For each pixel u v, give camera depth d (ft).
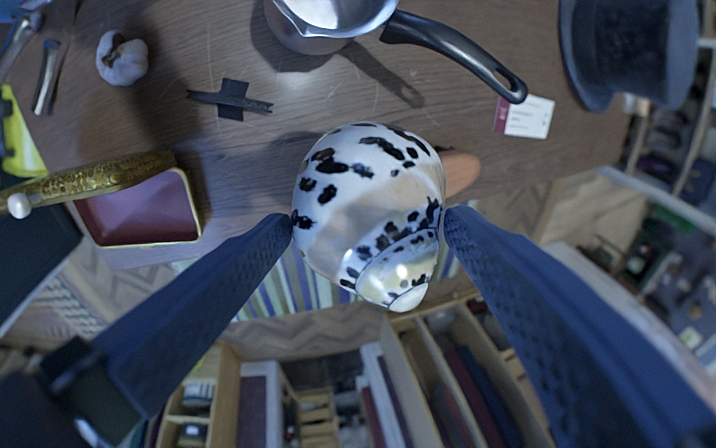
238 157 0.844
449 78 0.669
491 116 0.729
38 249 3.211
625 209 4.354
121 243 0.969
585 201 4.184
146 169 0.528
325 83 0.707
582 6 0.340
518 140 0.772
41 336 7.582
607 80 0.416
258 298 5.576
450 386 3.991
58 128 0.733
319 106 0.749
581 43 0.430
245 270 0.242
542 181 0.878
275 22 0.466
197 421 4.720
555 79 0.591
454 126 0.766
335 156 0.271
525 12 0.472
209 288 0.186
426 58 0.640
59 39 0.517
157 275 5.176
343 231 0.263
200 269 0.208
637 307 2.077
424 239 0.242
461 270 5.366
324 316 6.078
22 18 0.358
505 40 0.555
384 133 0.261
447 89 0.692
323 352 7.242
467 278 5.571
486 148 0.806
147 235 0.999
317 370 8.070
